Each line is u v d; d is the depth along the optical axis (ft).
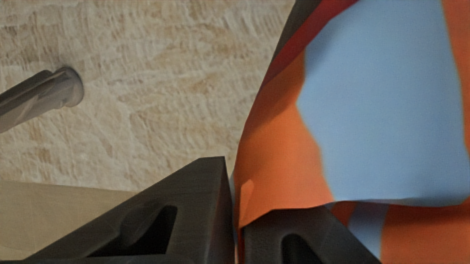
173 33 1.562
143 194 0.377
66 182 1.939
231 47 1.477
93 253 0.325
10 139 2.042
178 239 0.325
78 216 1.953
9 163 2.078
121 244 0.343
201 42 1.521
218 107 1.542
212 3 1.475
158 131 1.673
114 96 1.730
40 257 0.325
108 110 1.757
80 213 1.943
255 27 1.426
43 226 2.067
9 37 1.915
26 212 2.100
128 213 0.358
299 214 0.373
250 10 1.422
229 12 1.455
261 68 1.445
